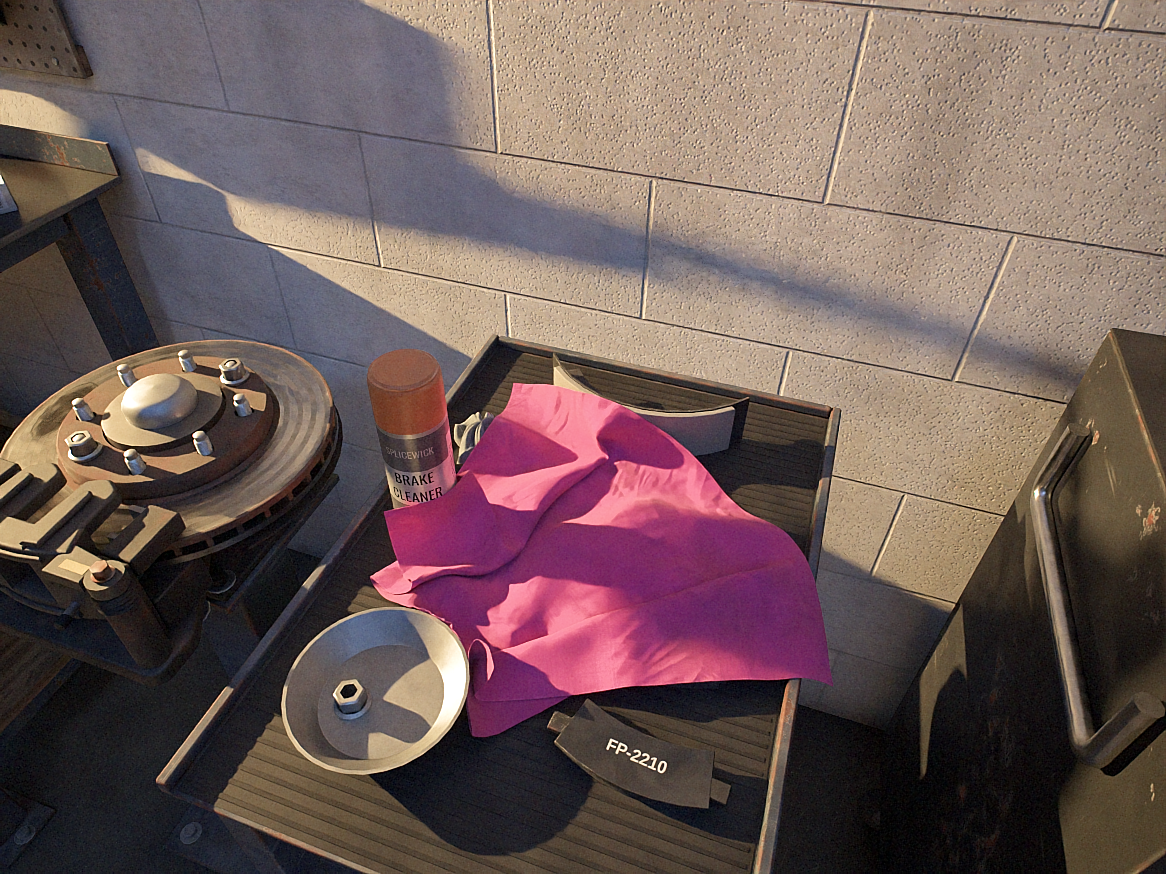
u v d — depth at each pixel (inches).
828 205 35.06
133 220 50.53
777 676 26.32
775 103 33.06
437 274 45.04
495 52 35.64
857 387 40.57
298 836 22.86
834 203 34.91
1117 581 25.22
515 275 43.25
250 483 31.09
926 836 38.37
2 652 52.83
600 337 44.04
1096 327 34.57
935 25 29.42
